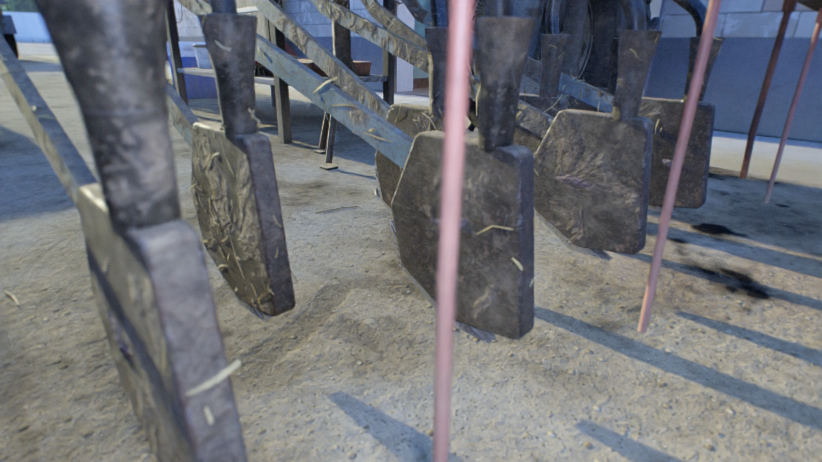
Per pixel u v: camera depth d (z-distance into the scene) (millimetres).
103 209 247
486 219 446
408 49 867
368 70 1997
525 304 448
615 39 1010
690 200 859
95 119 200
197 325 226
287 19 859
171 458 284
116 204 216
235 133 450
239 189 471
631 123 615
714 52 779
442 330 205
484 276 466
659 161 880
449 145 176
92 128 203
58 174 363
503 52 384
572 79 951
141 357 271
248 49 428
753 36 2006
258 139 446
